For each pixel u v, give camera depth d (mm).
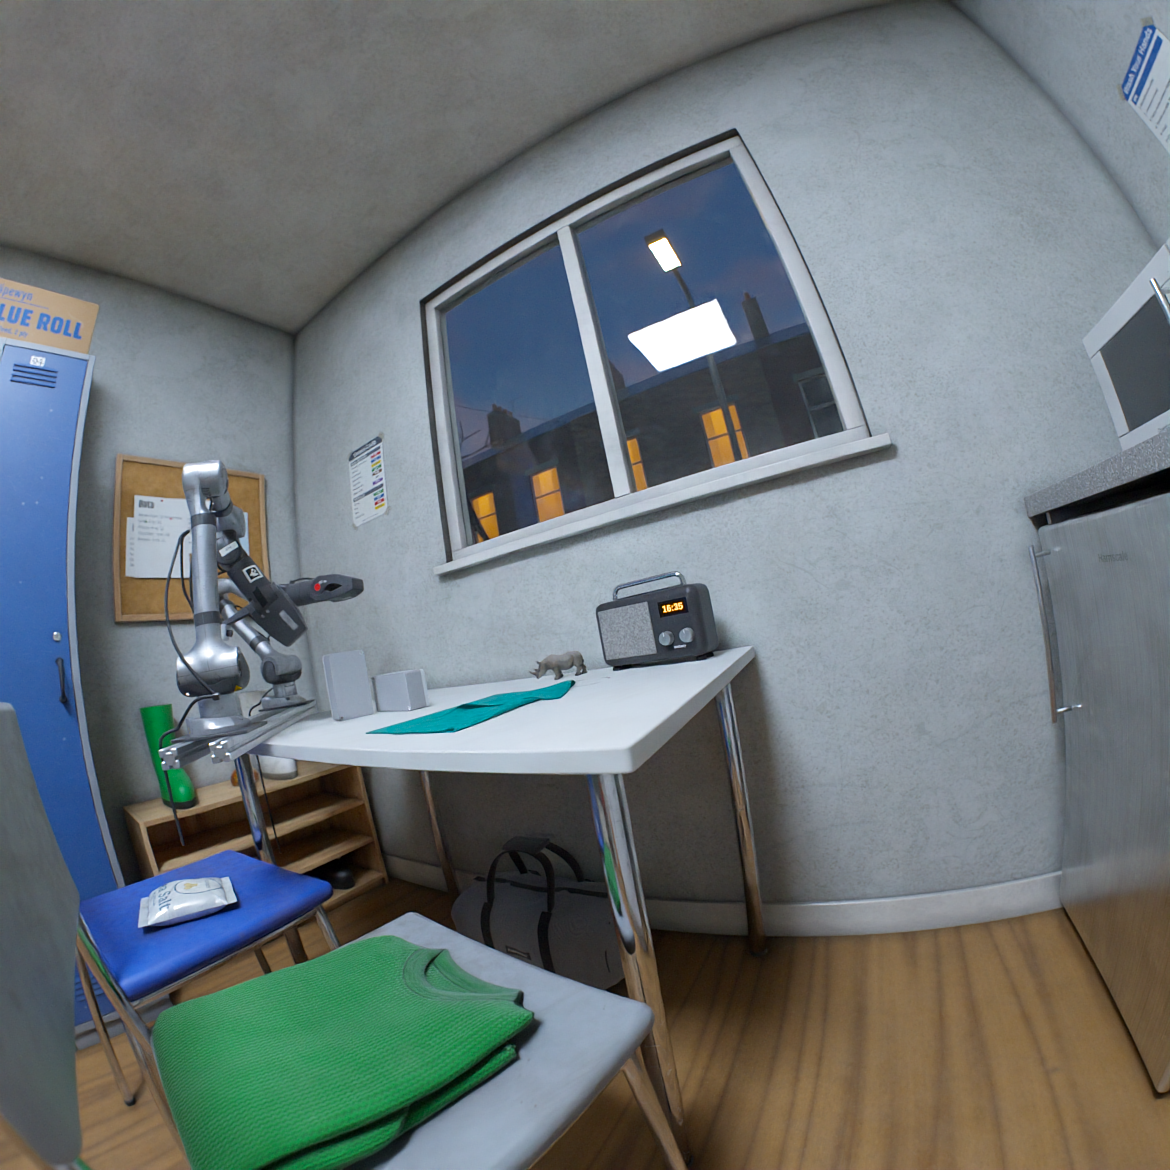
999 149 657
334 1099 210
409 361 1547
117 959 377
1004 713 749
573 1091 265
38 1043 77
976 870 748
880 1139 349
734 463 1057
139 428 1313
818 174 891
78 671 792
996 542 764
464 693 1149
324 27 695
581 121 1215
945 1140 298
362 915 1310
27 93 383
